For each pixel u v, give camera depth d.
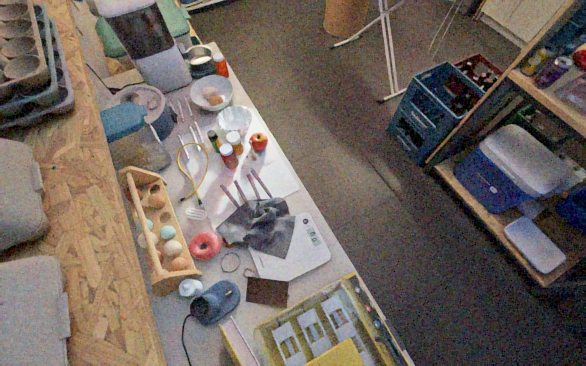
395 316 1.491
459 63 1.753
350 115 2.146
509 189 1.414
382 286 1.562
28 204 0.300
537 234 1.532
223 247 0.796
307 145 2.017
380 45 2.530
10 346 0.215
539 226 1.557
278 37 2.594
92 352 0.271
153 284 0.613
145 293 0.307
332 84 2.303
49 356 0.234
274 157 0.935
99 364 0.266
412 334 1.450
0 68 0.356
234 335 0.495
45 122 0.407
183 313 0.716
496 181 1.462
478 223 1.731
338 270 0.764
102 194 0.351
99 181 0.360
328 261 0.776
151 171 0.896
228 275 0.760
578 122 0.978
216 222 0.829
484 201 1.600
